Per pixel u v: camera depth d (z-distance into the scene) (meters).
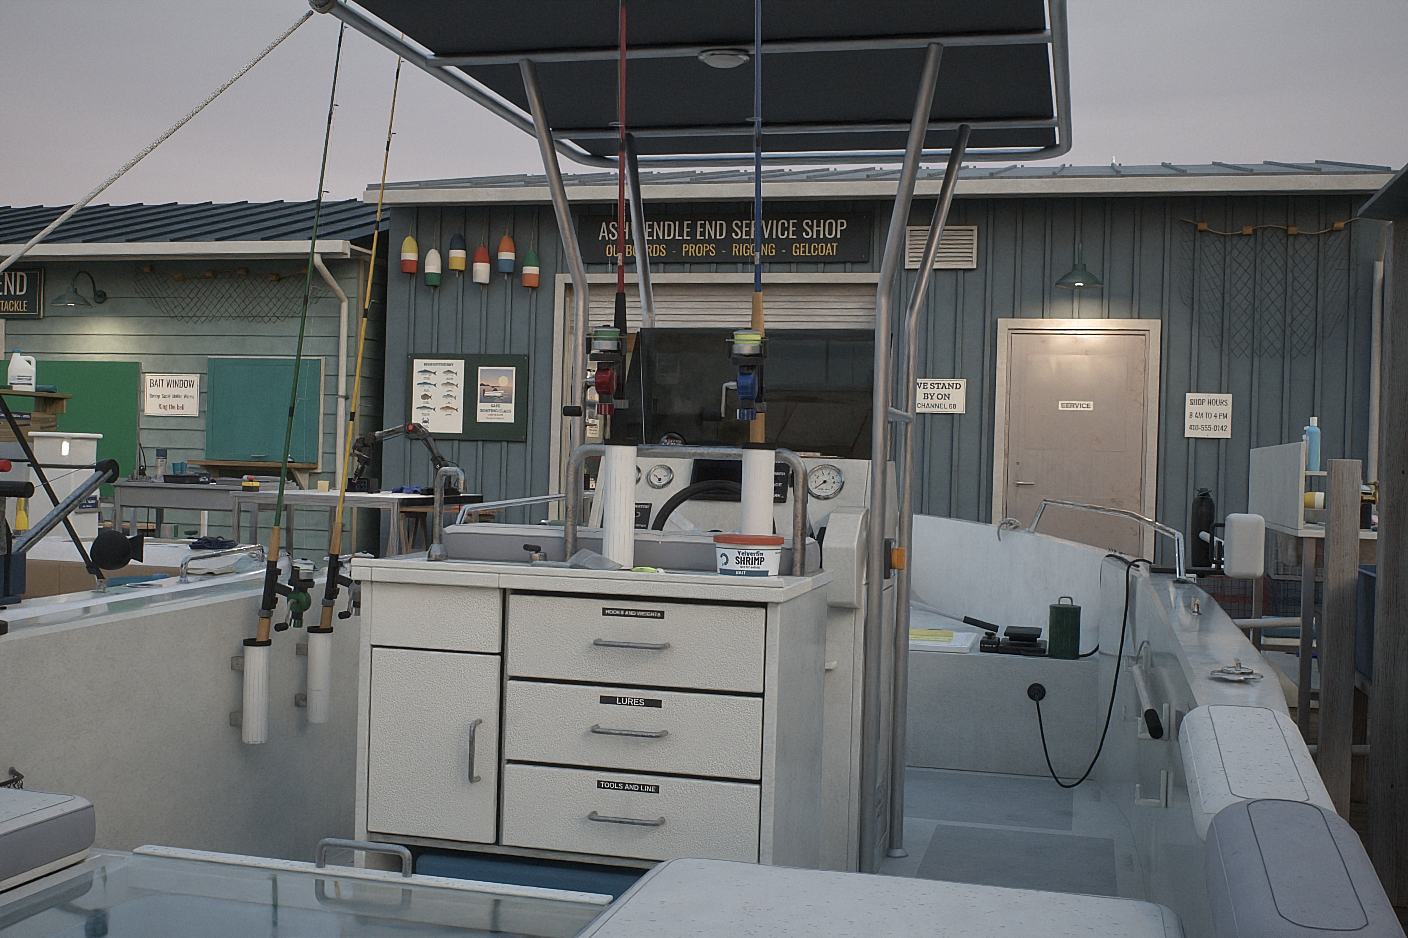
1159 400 10.311
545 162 3.739
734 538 2.560
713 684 2.517
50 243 11.991
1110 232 10.395
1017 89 3.958
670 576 2.515
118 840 3.102
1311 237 10.034
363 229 12.007
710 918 1.537
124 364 9.608
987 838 4.420
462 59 3.737
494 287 11.527
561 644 2.584
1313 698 5.452
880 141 4.647
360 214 13.035
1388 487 3.812
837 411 16.496
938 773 5.350
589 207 11.339
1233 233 10.153
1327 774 4.666
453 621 2.633
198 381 12.137
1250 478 7.027
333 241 11.247
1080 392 10.424
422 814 2.647
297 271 11.929
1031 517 10.504
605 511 2.772
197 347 12.152
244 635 3.556
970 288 10.633
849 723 3.606
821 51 3.654
